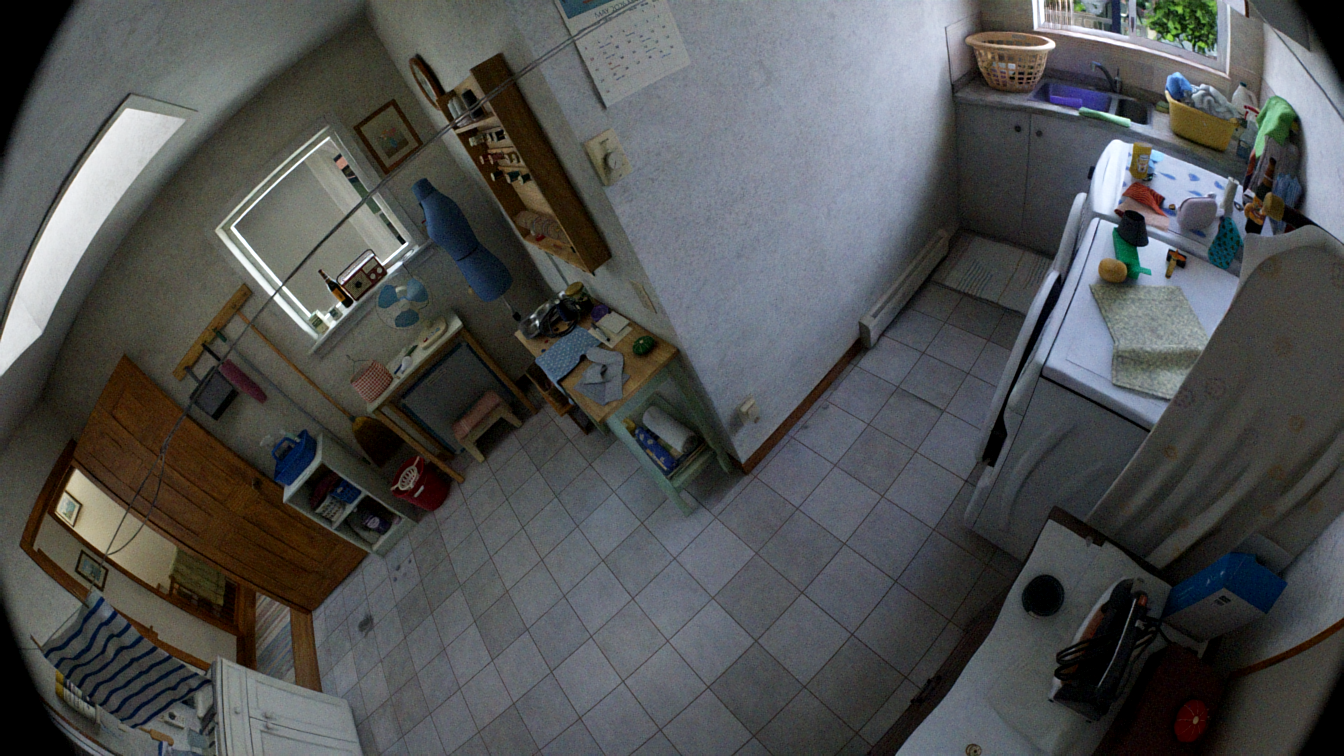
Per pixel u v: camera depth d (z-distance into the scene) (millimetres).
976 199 2204
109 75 266
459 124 1273
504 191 1542
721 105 1089
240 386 1681
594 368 1491
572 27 765
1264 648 264
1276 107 437
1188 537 512
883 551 1520
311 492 2140
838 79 1308
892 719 1123
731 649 1484
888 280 2099
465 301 2476
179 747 659
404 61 1477
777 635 1463
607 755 1329
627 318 1644
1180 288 677
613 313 1653
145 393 1223
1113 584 572
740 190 1264
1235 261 616
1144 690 398
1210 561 478
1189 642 425
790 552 1658
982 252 2275
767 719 1270
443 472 2725
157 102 558
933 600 1330
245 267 1548
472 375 2698
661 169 1072
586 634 1704
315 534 2164
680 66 960
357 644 2007
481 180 1936
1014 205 2019
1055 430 814
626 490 2134
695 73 997
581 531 2066
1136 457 582
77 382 927
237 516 1767
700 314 1378
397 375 2131
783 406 1922
